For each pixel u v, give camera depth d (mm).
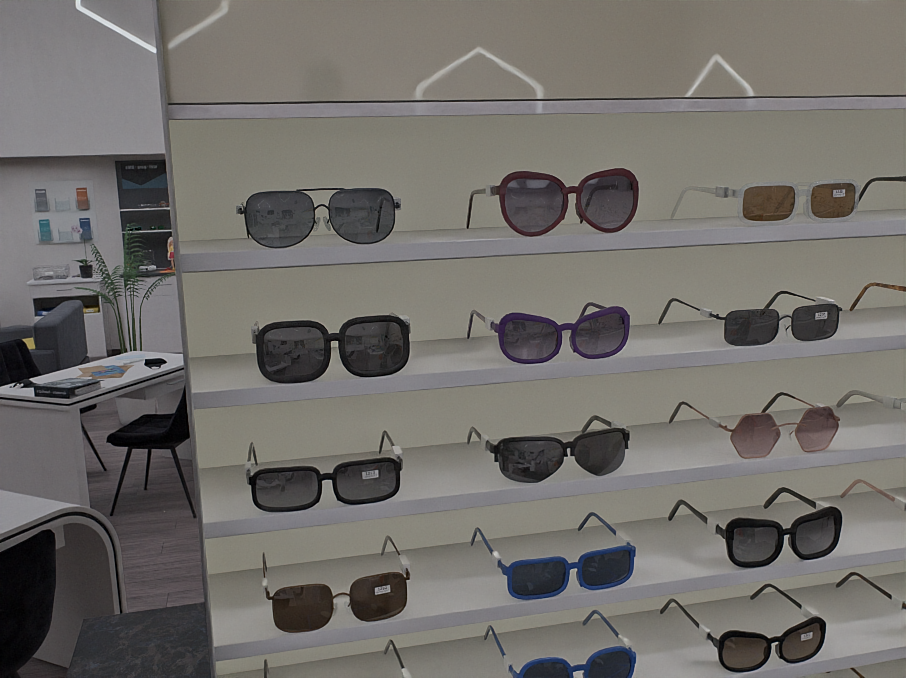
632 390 1058
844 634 1047
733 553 949
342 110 764
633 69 819
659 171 1018
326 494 866
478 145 964
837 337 938
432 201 963
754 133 1037
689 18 823
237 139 905
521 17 786
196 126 893
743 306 1073
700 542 1022
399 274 968
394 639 1043
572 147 989
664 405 1072
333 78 758
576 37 801
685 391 1075
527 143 976
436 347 946
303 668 1008
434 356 901
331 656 1028
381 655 1030
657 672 980
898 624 1066
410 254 805
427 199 961
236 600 915
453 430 1014
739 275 1065
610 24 806
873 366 1132
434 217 966
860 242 1096
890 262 1111
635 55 817
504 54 788
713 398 1086
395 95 773
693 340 944
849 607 1109
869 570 1187
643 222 985
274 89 748
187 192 902
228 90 740
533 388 1028
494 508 1043
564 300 1018
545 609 901
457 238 837
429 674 989
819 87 866
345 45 756
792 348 915
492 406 1020
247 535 979
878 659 1013
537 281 1007
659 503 1094
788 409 1113
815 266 1087
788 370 1104
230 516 817
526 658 1015
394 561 995
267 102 750
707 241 872
